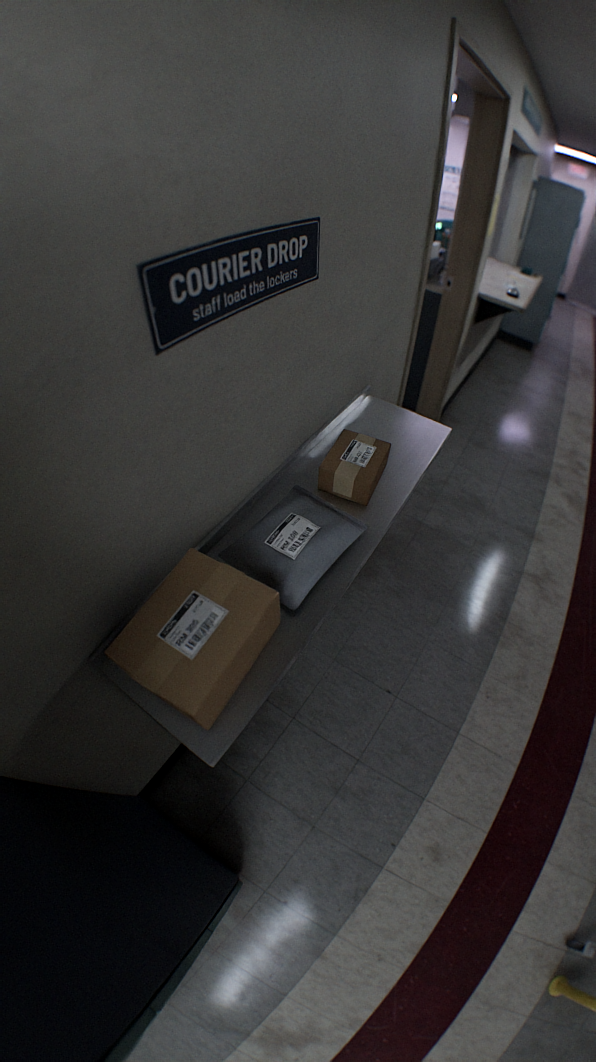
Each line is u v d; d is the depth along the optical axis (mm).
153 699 659
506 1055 569
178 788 1306
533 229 2558
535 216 2455
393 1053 656
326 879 1107
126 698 854
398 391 1499
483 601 1767
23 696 554
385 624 1713
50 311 333
